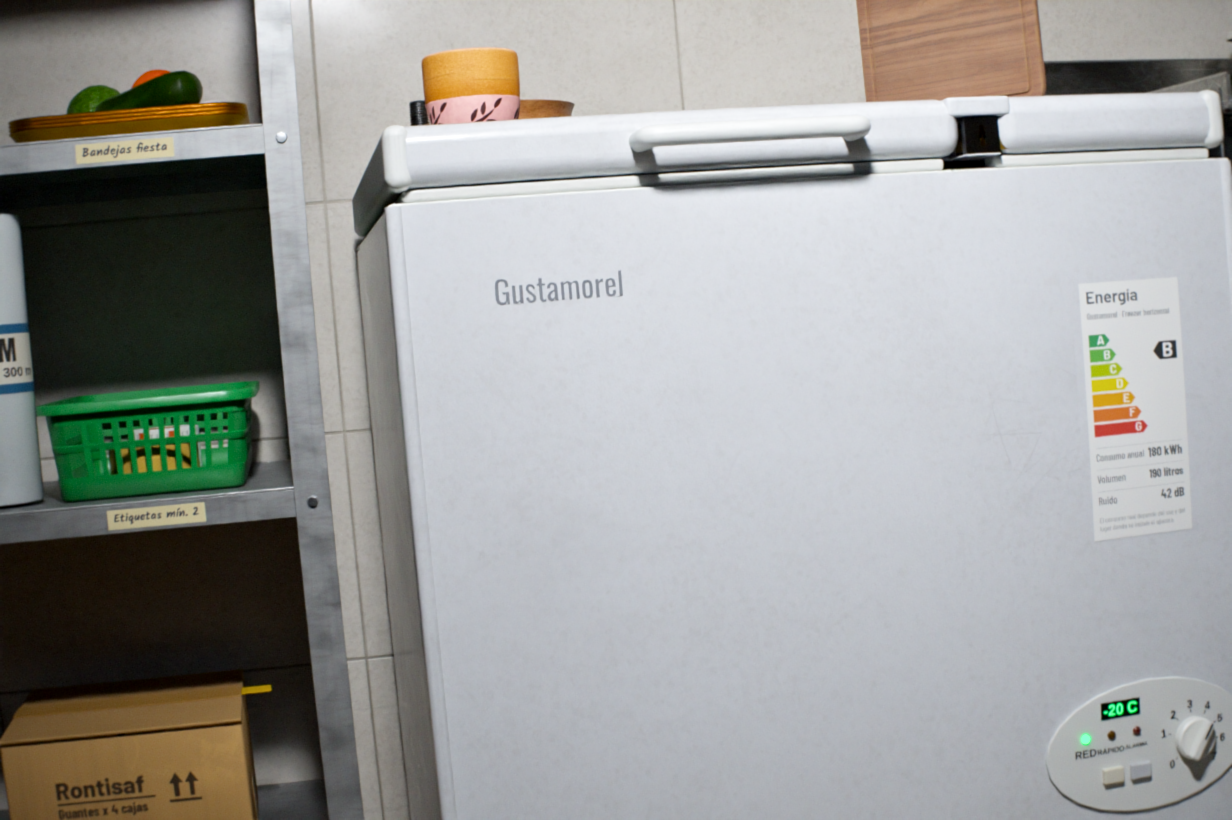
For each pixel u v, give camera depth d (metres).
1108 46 2.155
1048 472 1.403
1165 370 1.421
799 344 1.355
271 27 1.562
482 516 1.309
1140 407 1.418
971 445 1.388
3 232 1.570
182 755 1.632
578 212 1.315
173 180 1.911
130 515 1.556
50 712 1.711
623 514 1.331
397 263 1.286
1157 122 1.412
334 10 1.957
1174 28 2.174
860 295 1.363
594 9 2.018
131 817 1.623
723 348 1.342
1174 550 1.430
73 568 1.921
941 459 1.383
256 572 1.964
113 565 1.930
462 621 1.309
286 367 1.577
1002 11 1.512
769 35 2.062
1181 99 1.420
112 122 1.562
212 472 1.609
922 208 1.371
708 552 1.346
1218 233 1.428
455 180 1.302
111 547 1.929
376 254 1.505
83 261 1.910
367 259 1.671
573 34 2.014
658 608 1.340
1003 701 1.403
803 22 2.070
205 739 1.637
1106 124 1.402
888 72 1.605
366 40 1.965
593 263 1.319
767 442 1.353
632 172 1.334
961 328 1.382
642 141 1.288
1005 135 1.388
